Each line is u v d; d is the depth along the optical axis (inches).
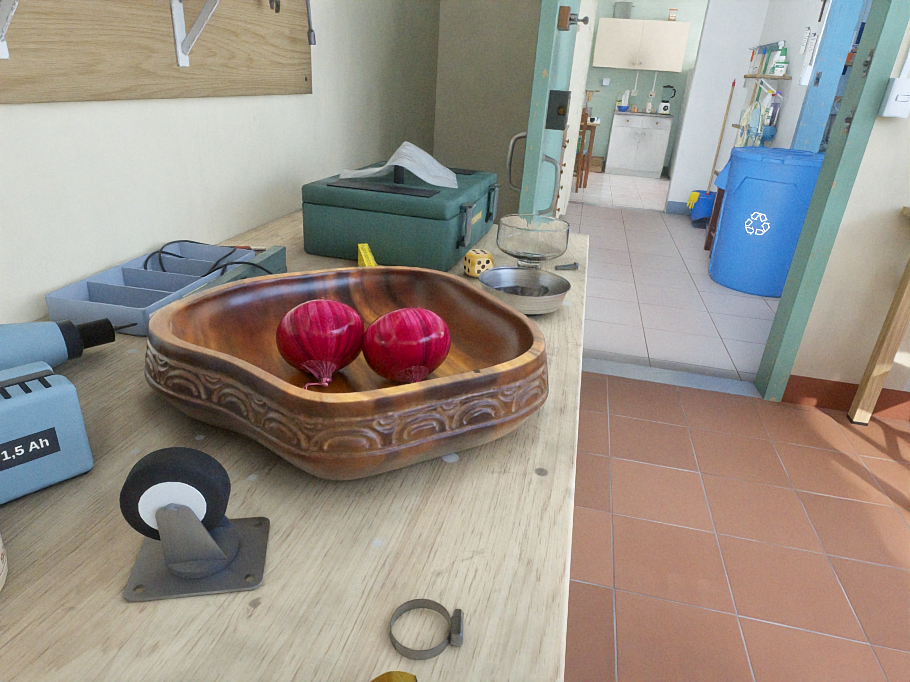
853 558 65.85
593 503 71.62
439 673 12.66
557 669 12.93
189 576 14.27
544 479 19.06
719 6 210.71
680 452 82.94
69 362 24.14
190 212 37.89
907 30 75.99
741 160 144.29
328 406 16.10
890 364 88.55
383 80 68.43
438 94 91.65
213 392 18.38
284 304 25.26
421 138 87.46
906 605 60.14
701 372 106.95
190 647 12.85
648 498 73.18
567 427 22.01
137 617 13.45
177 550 14.21
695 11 312.76
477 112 91.42
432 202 36.19
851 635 56.31
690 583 60.97
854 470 81.57
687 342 119.25
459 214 38.53
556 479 19.10
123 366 24.12
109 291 29.15
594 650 53.07
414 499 17.76
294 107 49.03
